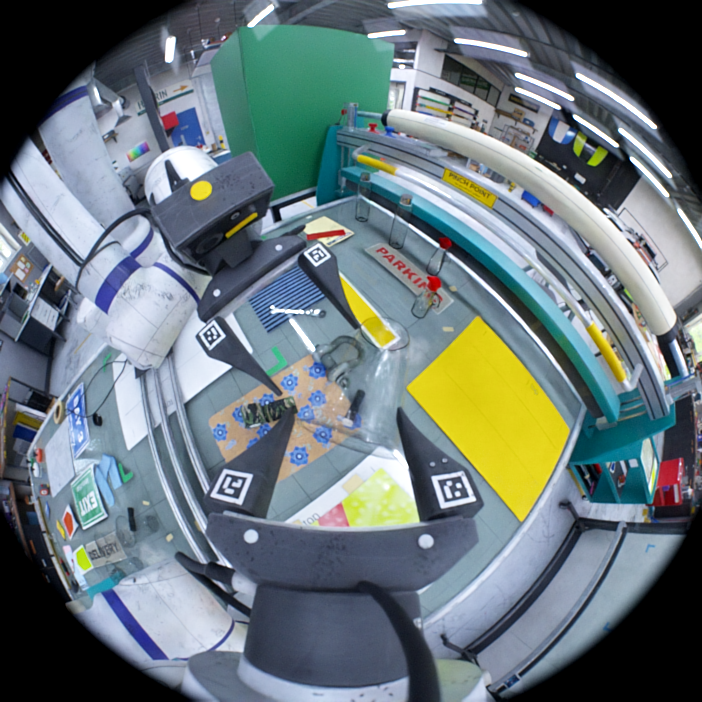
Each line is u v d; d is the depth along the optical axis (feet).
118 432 1.400
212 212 0.262
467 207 1.456
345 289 2.206
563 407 1.737
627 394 1.148
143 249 1.135
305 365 1.838
